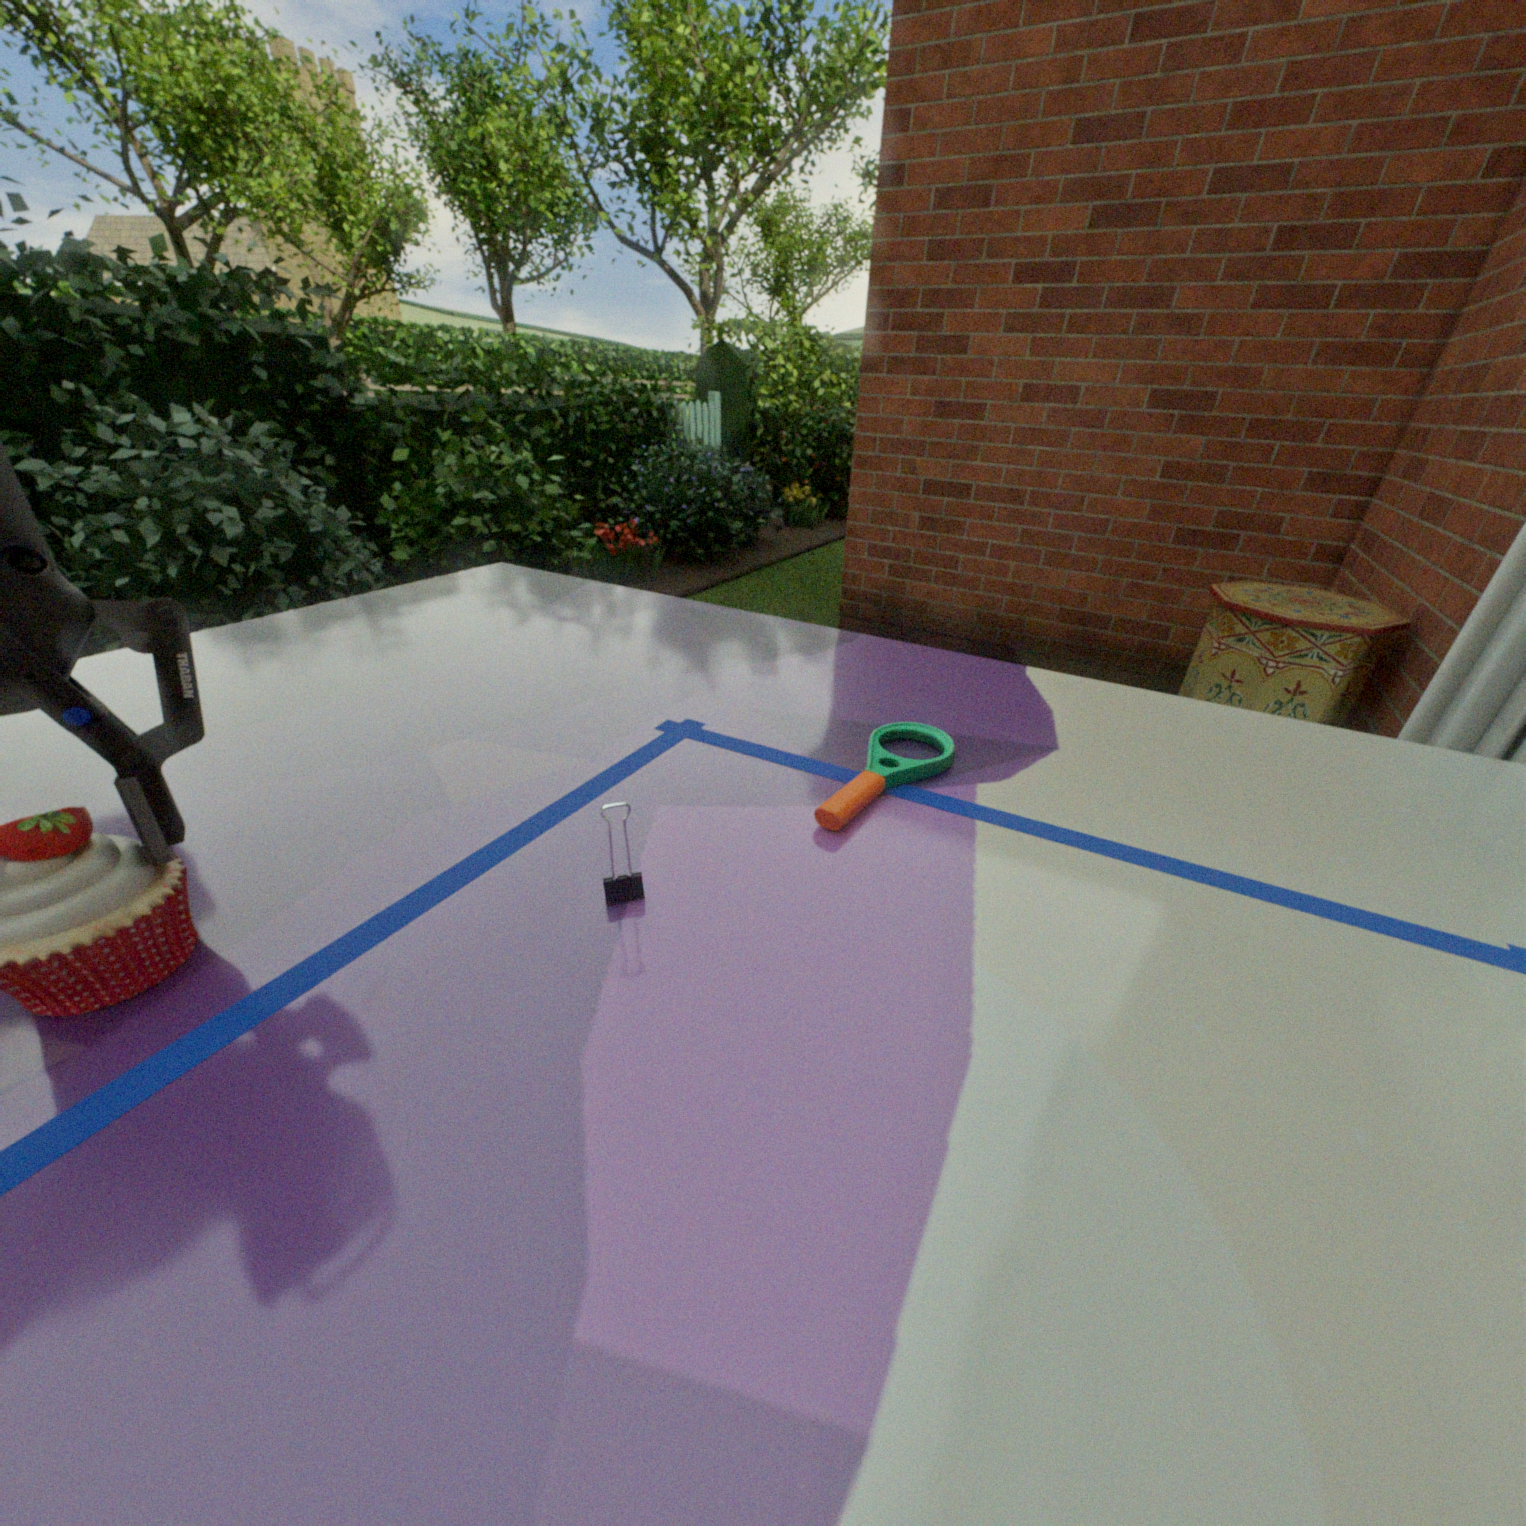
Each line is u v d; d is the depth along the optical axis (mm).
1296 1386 176
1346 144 1892
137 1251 190
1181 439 2359
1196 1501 157
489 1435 161
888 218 2477
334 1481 153
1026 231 2307
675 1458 159
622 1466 157
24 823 236
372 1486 153
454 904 321
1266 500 2324
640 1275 191
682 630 694
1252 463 2297
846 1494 155
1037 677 625
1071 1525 153
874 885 348
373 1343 175
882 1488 156
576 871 346
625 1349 176
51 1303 179
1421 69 1776
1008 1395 172
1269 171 1983
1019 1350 180
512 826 378
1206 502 2405
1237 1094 251
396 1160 216
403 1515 149
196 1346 173
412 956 291
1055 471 2585
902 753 478
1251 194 2020
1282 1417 171
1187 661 2661
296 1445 158
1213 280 2142
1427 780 481
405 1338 176
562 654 617
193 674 264
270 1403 164
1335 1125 242
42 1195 202
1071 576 2723
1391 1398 175
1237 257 2094
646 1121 231
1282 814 430
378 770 424
